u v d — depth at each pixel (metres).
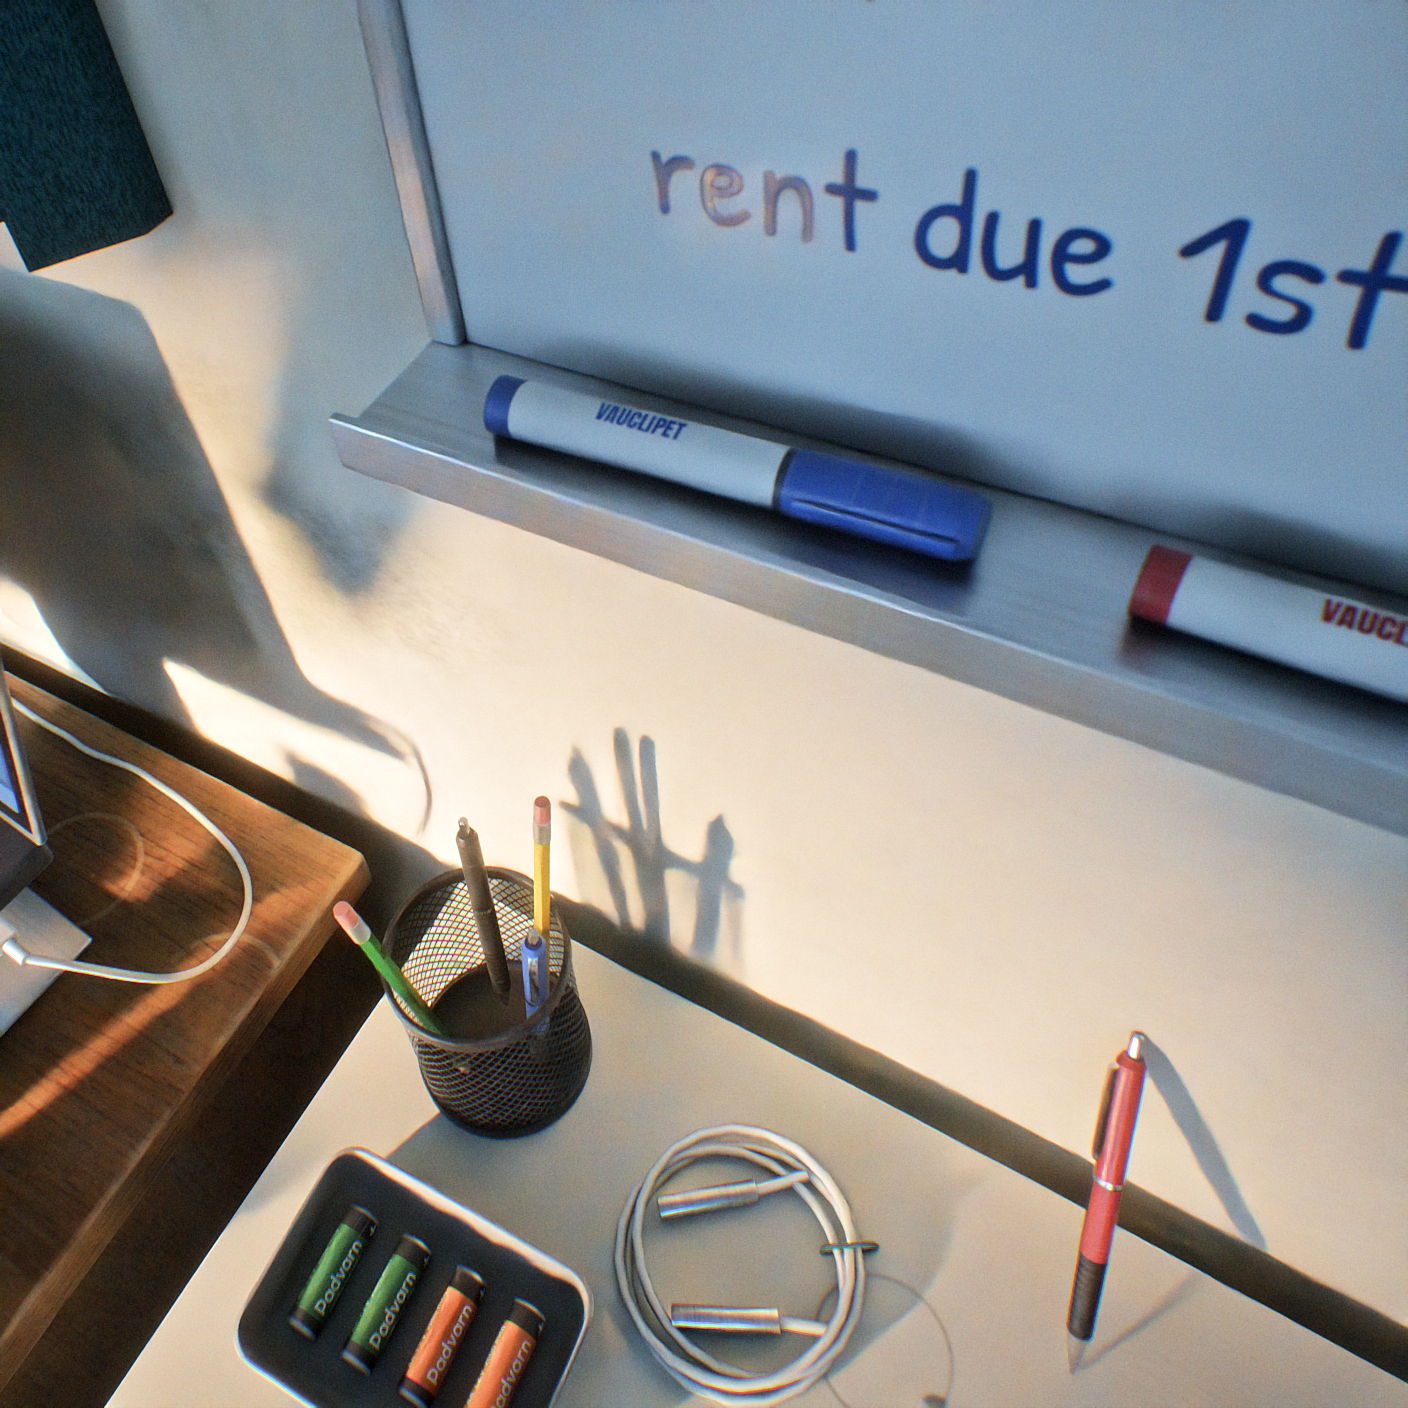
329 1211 0.606
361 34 0.358
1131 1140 0.505
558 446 0.374
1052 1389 0.530
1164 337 0.295
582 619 0.518
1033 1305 0.549
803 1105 0.612
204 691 0.793
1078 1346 0.526
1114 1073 0.503
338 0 0.375
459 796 0.693
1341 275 0.267
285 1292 0.587
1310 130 0.253
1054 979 0.507
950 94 0.284
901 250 0.315
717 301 0.356
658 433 0.357
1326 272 0.268
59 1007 0.730
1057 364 0.313
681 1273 0.574
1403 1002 0.414
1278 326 0.280
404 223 0.398
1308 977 0.429
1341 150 0.252
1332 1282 0.542
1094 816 0.432
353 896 0.771
